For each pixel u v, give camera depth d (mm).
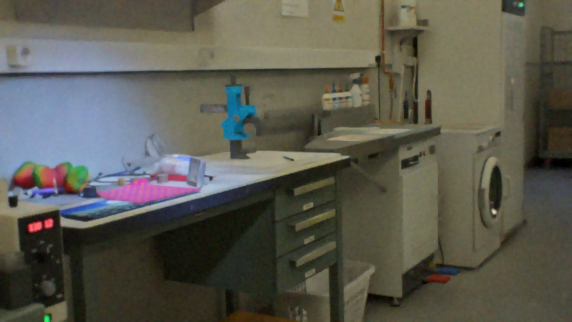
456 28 4811
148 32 2650
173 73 2781
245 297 3278
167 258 2618
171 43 2765
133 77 2588
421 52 4960
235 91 2615
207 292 3023
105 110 2473
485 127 4505
